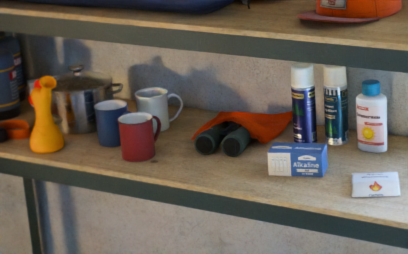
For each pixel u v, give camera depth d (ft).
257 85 8.607
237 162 7.682
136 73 9.201
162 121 8.387
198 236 9.424
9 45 9.189
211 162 7.709
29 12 7.562
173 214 9.491
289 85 8.453
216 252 9.376
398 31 6.463
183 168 7.624
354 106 8.213
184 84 8.977
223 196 7.199
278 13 7.090
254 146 7.984
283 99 8.523
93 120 8.447
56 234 10.316
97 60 9.376
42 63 9.713
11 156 8.109
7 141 8.388
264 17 6.999
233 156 7.782
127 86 9.297
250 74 8.608
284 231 8.929
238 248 9.237
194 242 9.469
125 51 9.186
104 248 10.052
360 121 7.694
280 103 8.549
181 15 7.176
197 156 7.843
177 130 8.427
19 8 7.633
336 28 6.615
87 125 8.436
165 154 7.919
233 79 8.708
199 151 7.850
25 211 10.432
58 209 10.197
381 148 7.699
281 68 8.441
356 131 8.190
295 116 7.896
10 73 8.845
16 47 9.254
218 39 6.819
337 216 6.784
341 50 6.392
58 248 10.362
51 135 8.061
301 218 6.929
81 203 10.020
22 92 9.383
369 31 6.500
